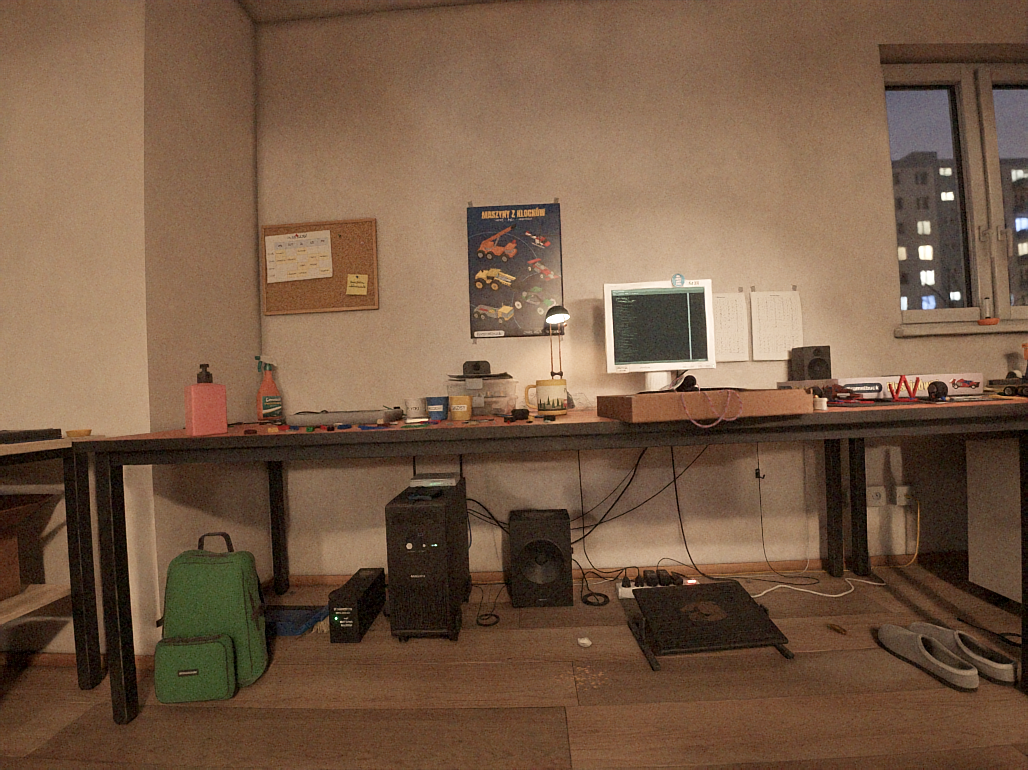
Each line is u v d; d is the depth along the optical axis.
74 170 1.331
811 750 0.919
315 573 1.909
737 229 1.852
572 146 1.877
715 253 1.855
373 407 1.902
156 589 1.317
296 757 0.966
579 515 1.871
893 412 0.974
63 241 1.332
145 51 1.329
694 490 1.854
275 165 1.922
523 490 1.879
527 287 1.879
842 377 1.835
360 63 1.910
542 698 1.138
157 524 1.328
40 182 1.335
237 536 1.699
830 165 1.839
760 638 1.240
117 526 1.081
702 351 1.664
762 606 1.370
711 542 1.851
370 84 1.908
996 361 1.812
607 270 1.870
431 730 1.040
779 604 1.553
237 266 1.771
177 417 1.429
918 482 1.822
